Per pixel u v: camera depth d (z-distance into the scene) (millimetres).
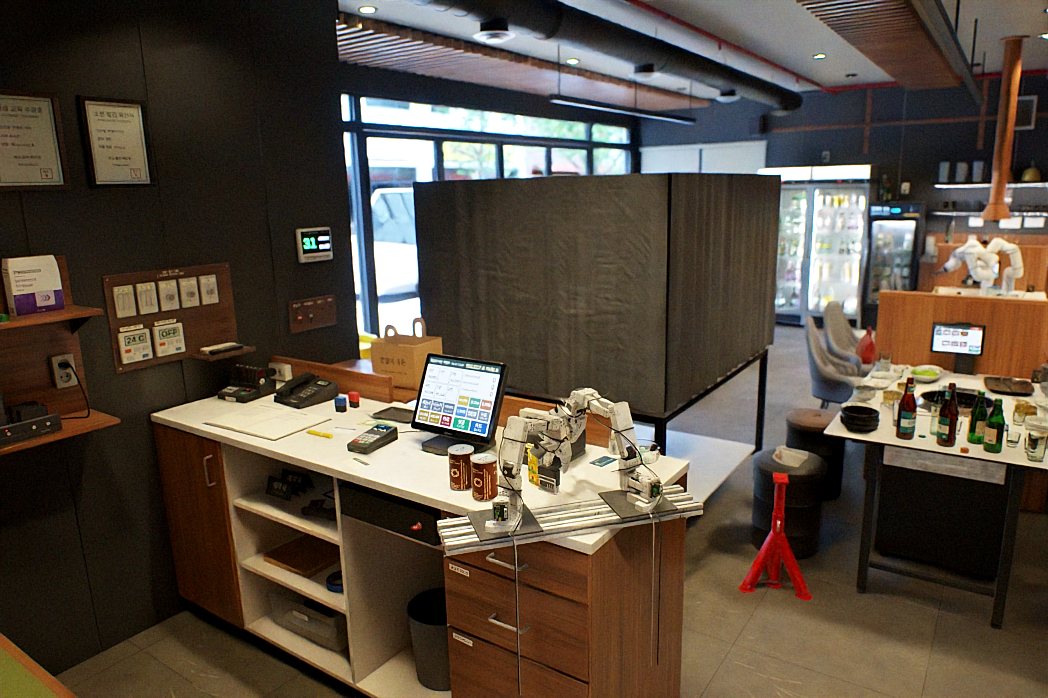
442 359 2435
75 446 2662
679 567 2270
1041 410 3210
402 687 2441
